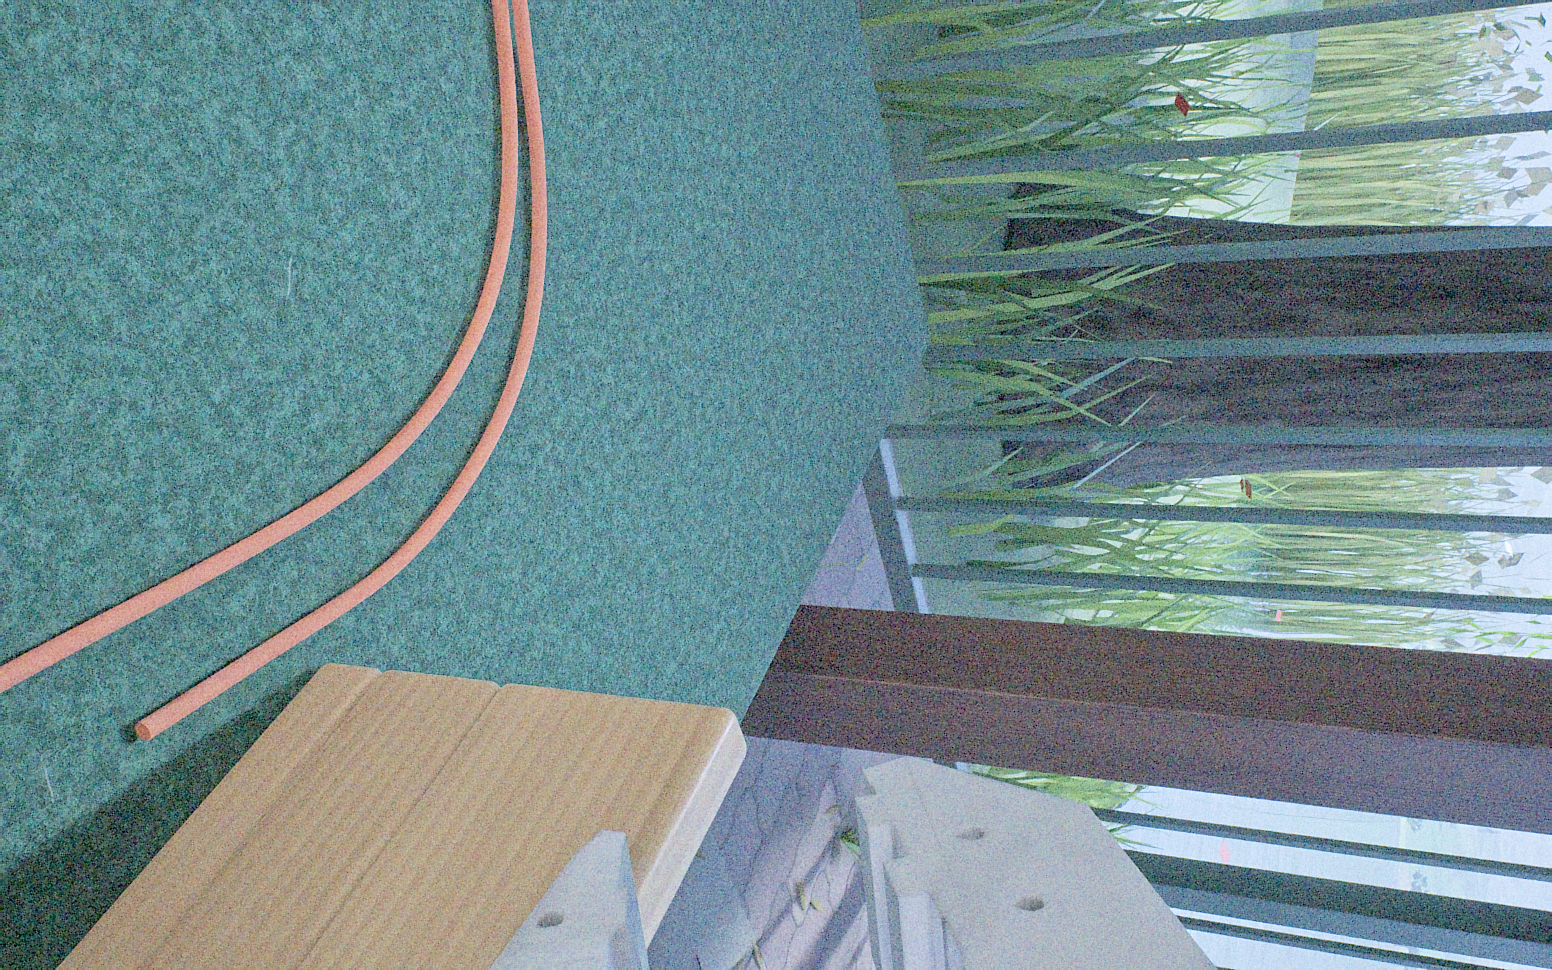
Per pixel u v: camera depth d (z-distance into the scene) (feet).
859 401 1.306
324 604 0.666
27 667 0.513
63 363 0.534
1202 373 9.487
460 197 0.753
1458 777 3.362
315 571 0.660
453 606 0.756
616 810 0.528
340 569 0.675
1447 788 3.397
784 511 1.155
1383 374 9.181
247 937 0.521
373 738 0.603
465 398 0.761
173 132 0.578
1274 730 3.497
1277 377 9.383
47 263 0.527
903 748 4.113
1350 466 9.899
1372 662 3.558
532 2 0.809
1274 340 4.792
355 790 0.577
